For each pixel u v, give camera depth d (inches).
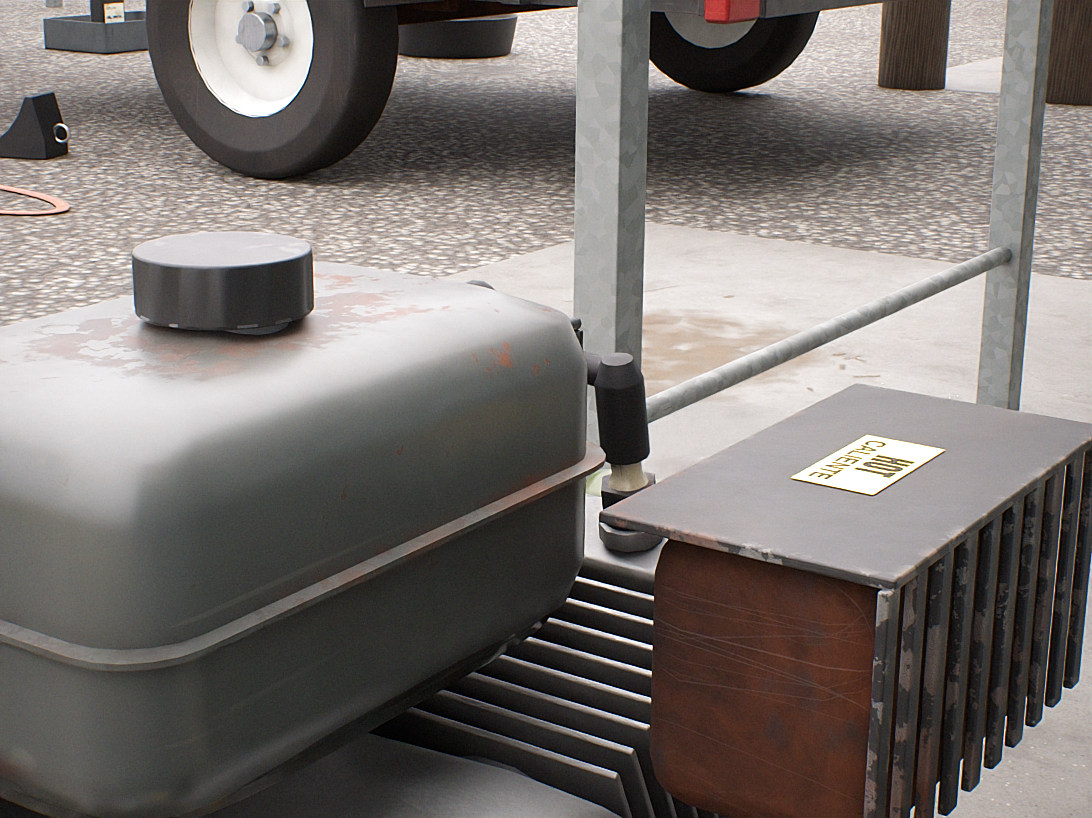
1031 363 96.23
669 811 26.87
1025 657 25.74
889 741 21.93
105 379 20.96
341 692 21.92
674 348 98.40
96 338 22.73
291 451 20.59
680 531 22.77
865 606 22.22
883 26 212.64
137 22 243.15
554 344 24.74
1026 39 80.83
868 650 22.31
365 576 21.60
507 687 27.12
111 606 19.23
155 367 21.48
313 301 23.41
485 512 23.60
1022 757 53.76
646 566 28.33
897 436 26.58
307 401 21.07
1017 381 85.61
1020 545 25.61
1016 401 85.95
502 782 24.71
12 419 20.02
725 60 204.05
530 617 25.35
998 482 24.65
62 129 159.10
